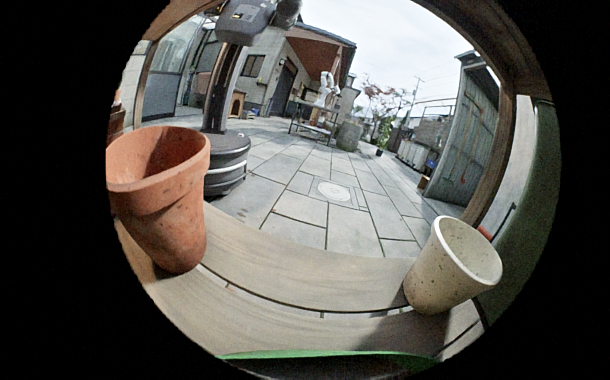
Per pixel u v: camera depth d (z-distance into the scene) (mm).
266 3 333
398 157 4458
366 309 113
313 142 2587
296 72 5501
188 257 69
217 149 474
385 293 141
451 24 93
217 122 619
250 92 3672
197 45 1861
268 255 161
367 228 750
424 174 3476
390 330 74
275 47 3252
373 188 1371
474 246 136
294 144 2008
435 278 99
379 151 3502
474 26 71
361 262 199
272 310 85
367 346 53
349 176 1490
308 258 182
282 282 129
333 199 954
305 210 745
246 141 691
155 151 83
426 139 3824
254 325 56
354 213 865
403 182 1946
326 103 8859
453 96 2267
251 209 592
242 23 329
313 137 3113
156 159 86
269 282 122
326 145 2682
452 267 81
